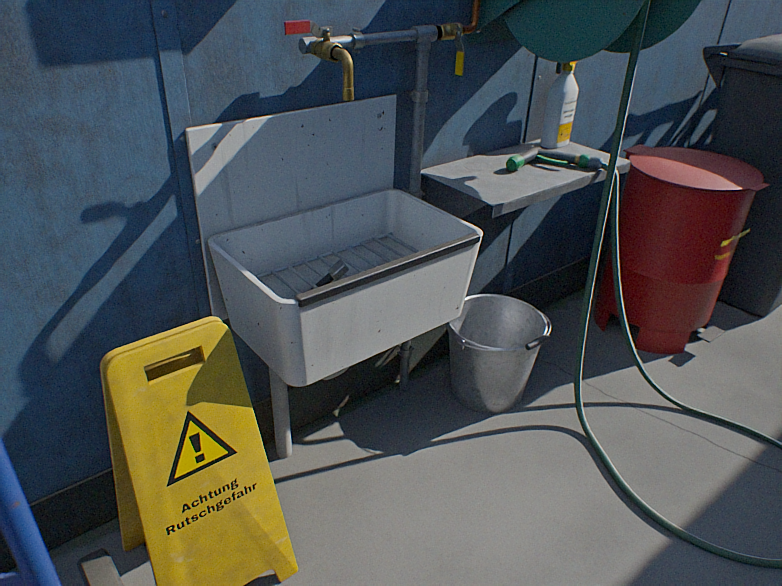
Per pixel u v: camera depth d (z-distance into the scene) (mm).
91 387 1240
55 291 1112
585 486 1537
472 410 1765
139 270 1196
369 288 1139
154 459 1043
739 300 2252
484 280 1943
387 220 1514
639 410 1785
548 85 1728
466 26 1385
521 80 1649
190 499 1105
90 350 1204
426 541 1388
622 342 2077
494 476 1557
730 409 1800
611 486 1539
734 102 2015
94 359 1218
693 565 1354
